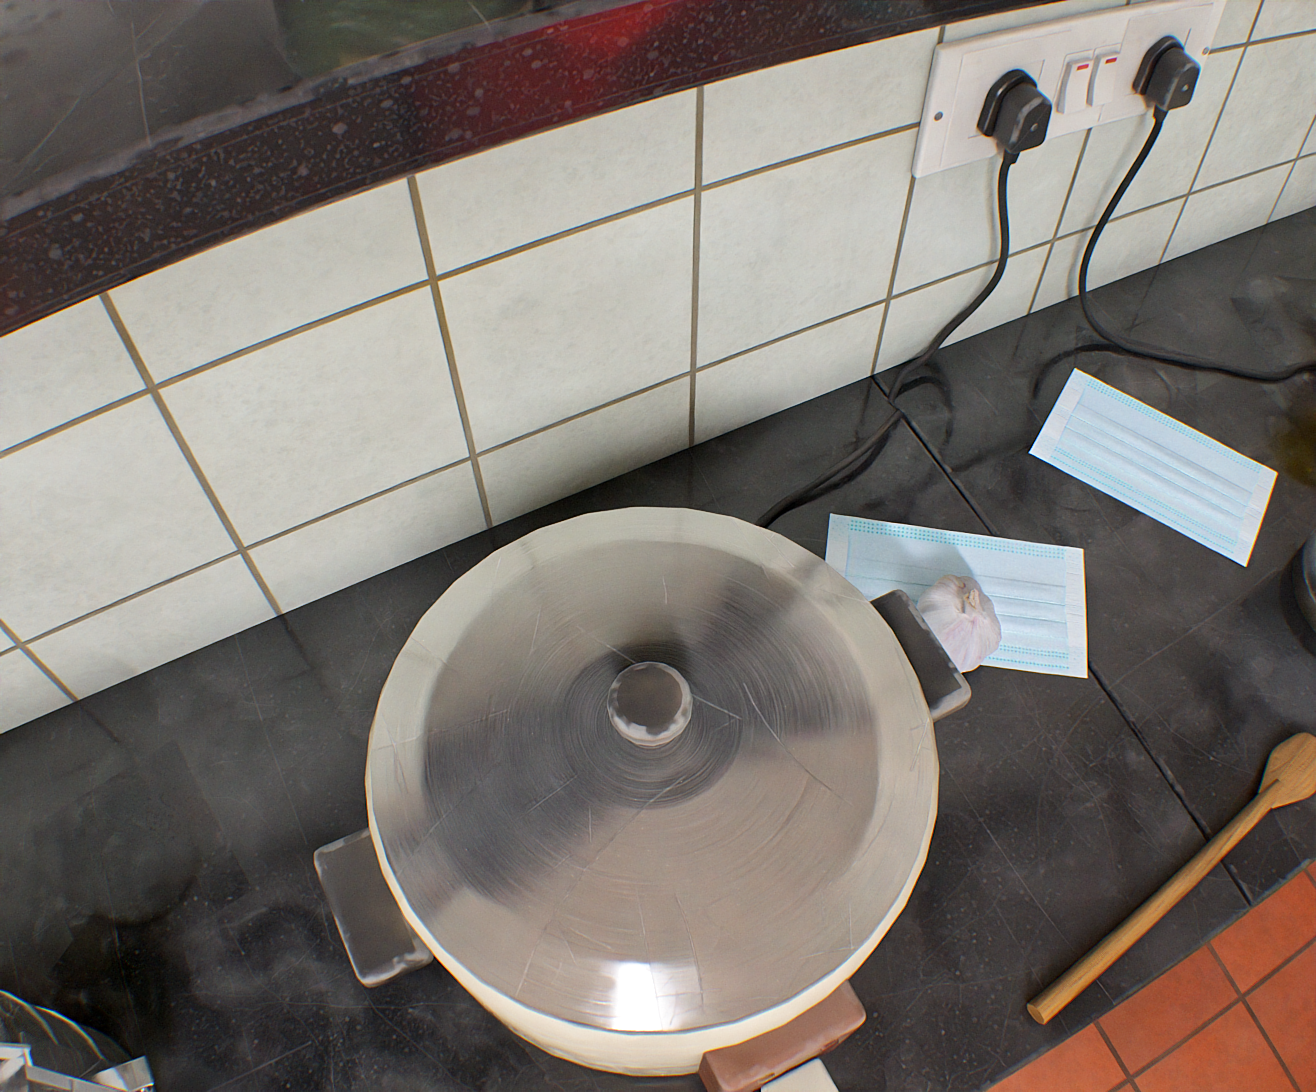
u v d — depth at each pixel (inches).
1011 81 23.65
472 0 8.07
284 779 25.59
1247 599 27.98
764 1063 17.70
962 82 23.42
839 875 17.19
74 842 24.55
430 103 8.11
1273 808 24.78
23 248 7.29
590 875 17.02
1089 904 23.76
